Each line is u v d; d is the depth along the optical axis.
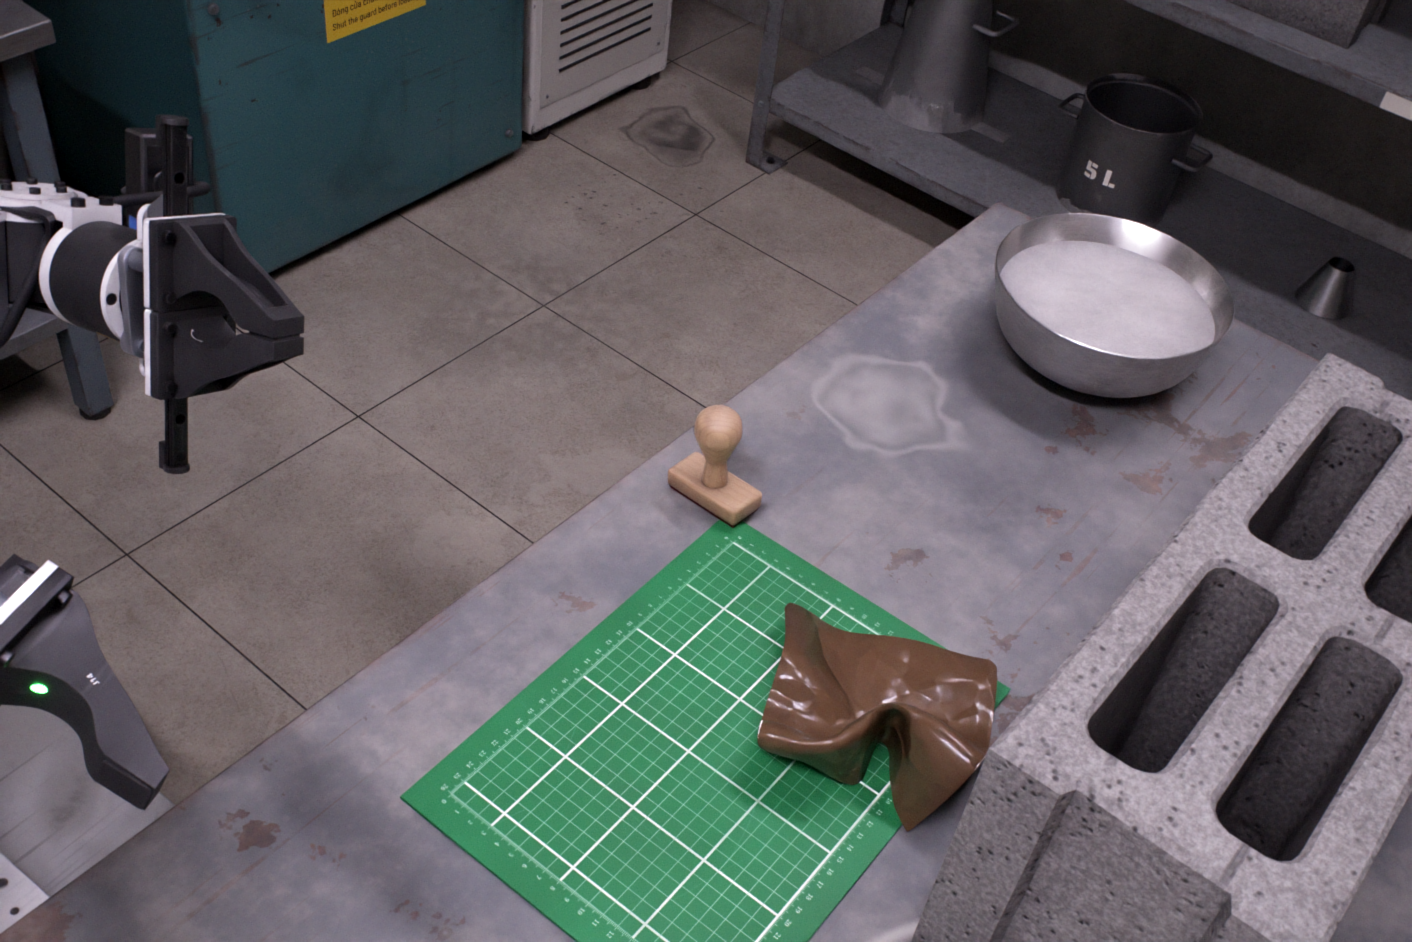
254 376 2.220
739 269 2.550
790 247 2.615
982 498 1.014
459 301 2.405
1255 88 2.567
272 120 2.195
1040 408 1.092
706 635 0.895
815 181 2.782
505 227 2.570
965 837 0.668
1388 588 0.870
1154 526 1.011
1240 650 0.740
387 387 2.233
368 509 2.045
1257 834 0.796
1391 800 0.623
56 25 2.243
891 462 1.031
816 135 2.663
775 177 2.778
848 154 2.865
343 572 1.956
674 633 0.893
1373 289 2.434
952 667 0.880
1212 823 0.606
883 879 0.787
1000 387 1.105
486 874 0.765
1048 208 2.515
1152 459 1.062
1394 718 0.657
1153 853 0.603
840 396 1.078
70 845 1.111
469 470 2.121
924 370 1.110
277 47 2.132
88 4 2.146
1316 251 2.501
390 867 0.763
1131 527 1.008
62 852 1.106
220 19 2.028
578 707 0.846
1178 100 2.476
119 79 2.197
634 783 0.812
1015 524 0.998
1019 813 0.634
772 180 2.769
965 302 1.180
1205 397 1.121
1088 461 1.053
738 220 2.660
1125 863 0.618
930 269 1.208
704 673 0.873
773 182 2.764
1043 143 2.674
